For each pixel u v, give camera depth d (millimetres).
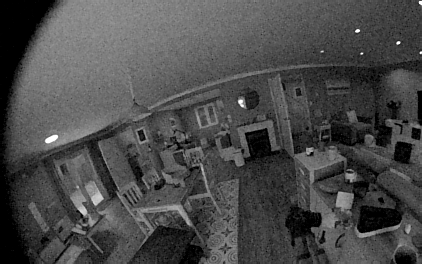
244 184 2824
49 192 1200
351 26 1073
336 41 1668
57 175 1562
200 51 1525
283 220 1696
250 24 1130
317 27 1242
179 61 1604
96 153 3192
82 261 955
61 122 996
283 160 3439
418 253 215
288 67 3436
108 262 1136
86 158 2896
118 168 3714
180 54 1410
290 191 1861
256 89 3653
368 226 442
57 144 1485
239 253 1362
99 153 3419
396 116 2943
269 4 798
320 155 1254
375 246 391
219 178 3348
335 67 3417
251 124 3787
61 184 1654
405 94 2311
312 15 967
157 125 4374
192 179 1777
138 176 4948
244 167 3617
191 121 6665
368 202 642
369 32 1108
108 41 543
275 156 3804
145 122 3772
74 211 1858
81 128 1883
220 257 1344
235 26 1123
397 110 2832
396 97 2711
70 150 2164
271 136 3951
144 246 1081
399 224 385
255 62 2652
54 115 712
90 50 478
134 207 1332
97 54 581
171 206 1355
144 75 1535
